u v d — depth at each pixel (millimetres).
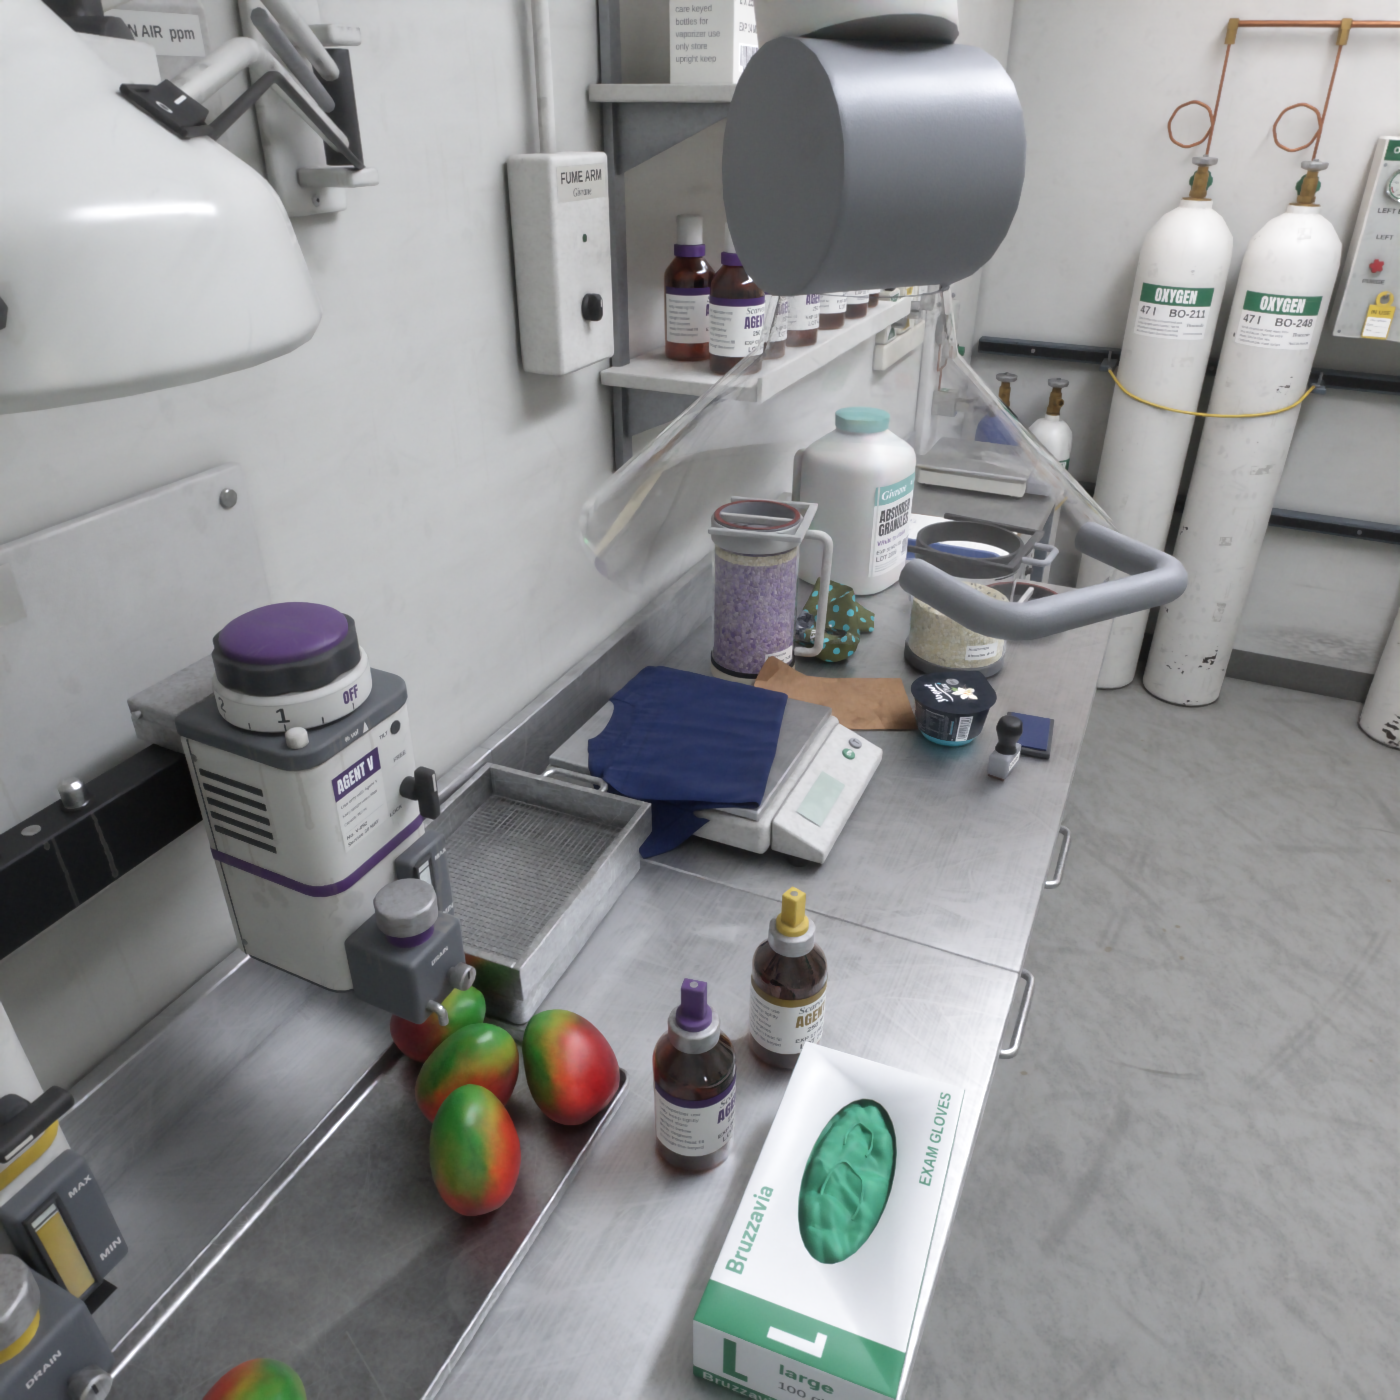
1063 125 2838
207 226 240
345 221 805
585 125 1072
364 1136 804
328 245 795
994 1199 1741
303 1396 590
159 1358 656
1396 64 2481
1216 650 3065
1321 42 2523
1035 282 3051
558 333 1019
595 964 972
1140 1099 1917
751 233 392
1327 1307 1575
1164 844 2582
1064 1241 1675
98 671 675
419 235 884
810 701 1396
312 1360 657
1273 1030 2059
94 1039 752
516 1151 742
